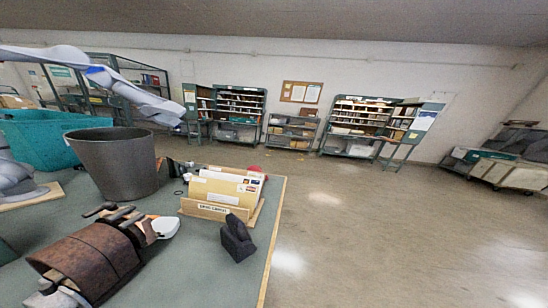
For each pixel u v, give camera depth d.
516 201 2.400
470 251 1.345
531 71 2.891
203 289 0.318
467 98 3.235
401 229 1.536
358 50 3.198
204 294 0.310
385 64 3.223
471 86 3.138
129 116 3.421
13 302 0.272
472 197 2.394
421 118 2.671
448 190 2.568
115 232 0.282
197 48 3.711
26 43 4.433
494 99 3.166
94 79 0.466
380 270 1.099
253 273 0.357
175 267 0.354
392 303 0.908
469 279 1.096
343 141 4.092
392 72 3.262
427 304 0.920
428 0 1.942
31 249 0.364
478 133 3.479
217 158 3.039
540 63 2.825
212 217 0.499
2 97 1.985
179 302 0.294
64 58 0.418
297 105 3.891
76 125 0.918
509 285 1.080
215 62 3.780
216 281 0.334
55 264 0.219
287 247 1.213
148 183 0.575
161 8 2.665
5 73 4.735
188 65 3.922
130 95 0.514
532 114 2.910
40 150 0.650
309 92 3.697
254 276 0.351
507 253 1.361
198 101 3.513
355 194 2.143
